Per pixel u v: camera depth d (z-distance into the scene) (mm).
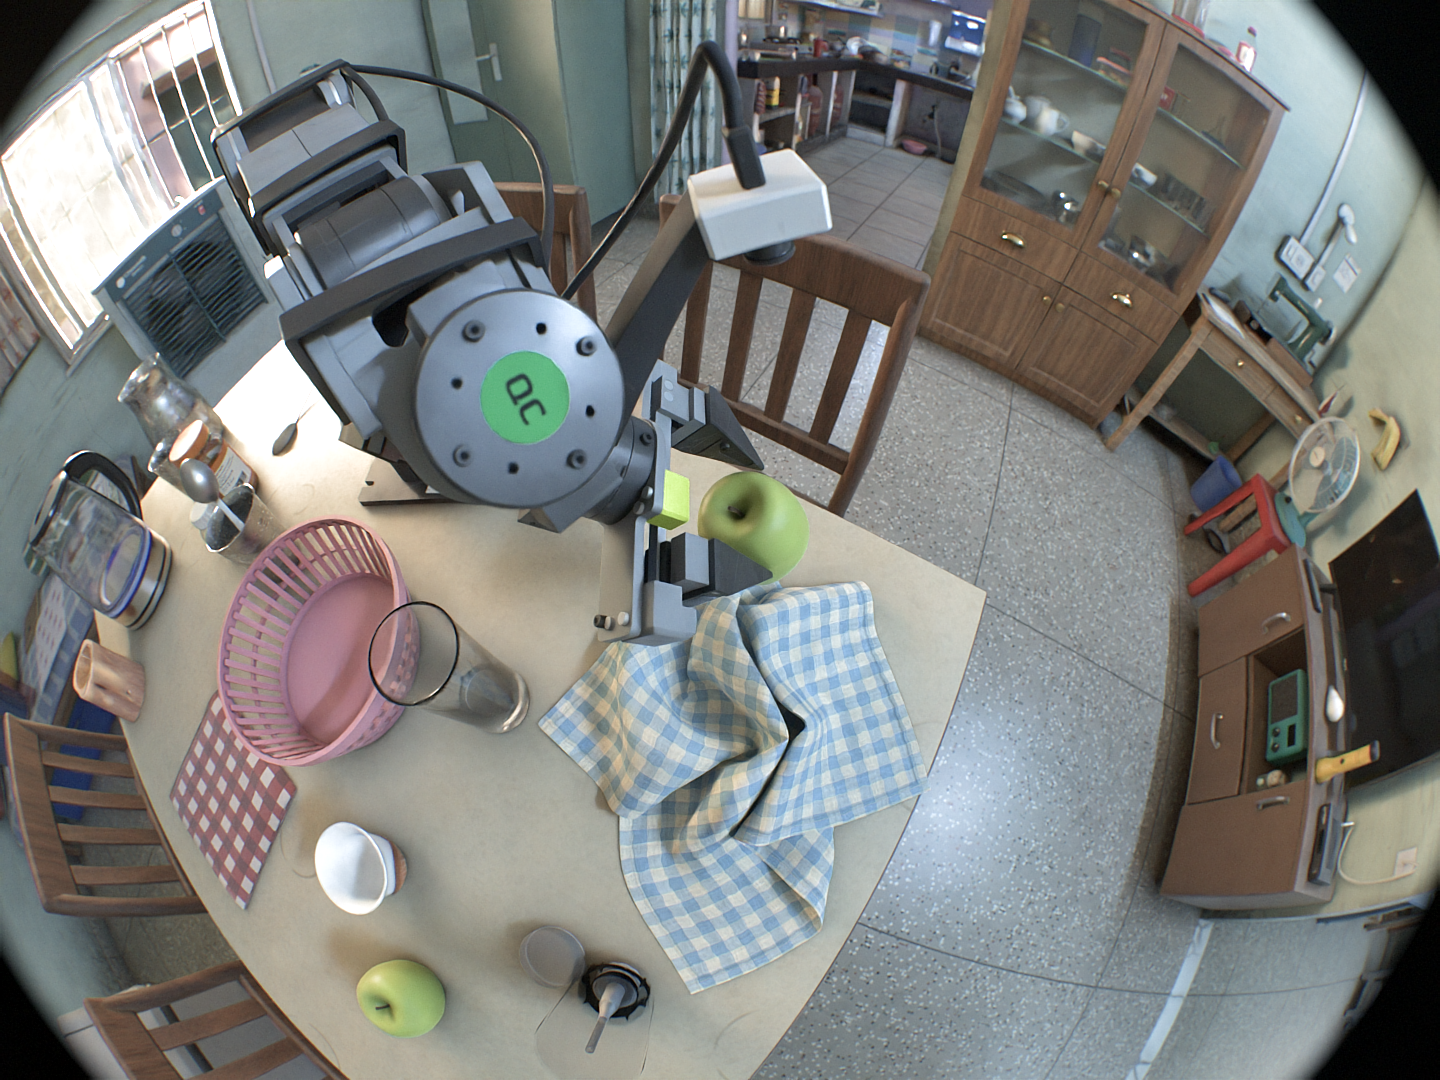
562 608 402
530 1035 222
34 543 174
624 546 212
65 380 624
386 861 249
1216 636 956
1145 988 556
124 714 279
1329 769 329
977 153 1049
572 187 583
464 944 258
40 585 662
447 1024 216
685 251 121
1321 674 480
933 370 1674
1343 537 607
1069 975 657
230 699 274
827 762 334
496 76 1389
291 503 458
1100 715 1020
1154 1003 511
